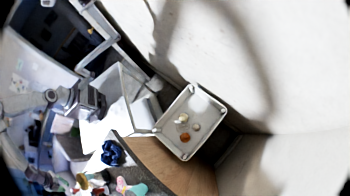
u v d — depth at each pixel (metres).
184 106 0.729
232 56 0.281
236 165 0.587
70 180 0.671
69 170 0.830
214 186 0.528
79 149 0.900
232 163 0.668
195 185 0.432
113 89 0.637
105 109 0.594
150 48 0.775
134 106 1.165
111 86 0.651
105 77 0.699
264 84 0.262
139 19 0.456
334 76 0.061
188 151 0.625
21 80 0.394
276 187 0.178
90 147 0.538
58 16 1.335
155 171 0.363
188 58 0.499
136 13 0.416
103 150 0.341
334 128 0.083
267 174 0.270
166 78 1.334
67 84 1.121
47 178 0.115
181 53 0.504
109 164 0.323
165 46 0.558
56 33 1.573
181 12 0.260
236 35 0.210
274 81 0.220
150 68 1.579
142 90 1.510
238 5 0.142
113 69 0.702
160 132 0.698
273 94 0.257
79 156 0.767
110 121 0.564
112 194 0.291
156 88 1.468
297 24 0.083
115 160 0.324
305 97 0.155
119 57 1.906
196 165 0.731
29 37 0.799
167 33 0.421
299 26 0.082
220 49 0.294
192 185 0.417
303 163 0.143
